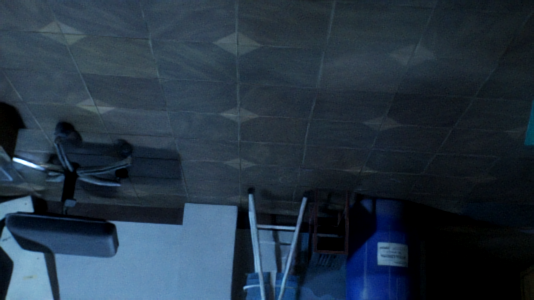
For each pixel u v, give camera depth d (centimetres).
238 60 252.5
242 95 278.2
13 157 329.9
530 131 291.9
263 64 253.8
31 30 240.3
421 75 255.1
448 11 216.2
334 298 412.0
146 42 243.6
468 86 261.0
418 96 270.8
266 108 288.3
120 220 424.3
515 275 547.0
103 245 321.5
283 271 416.6
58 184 396.6
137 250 418.4
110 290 409.9
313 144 321.4
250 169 356.8
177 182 382.2
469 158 327.1
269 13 222.6
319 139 315.6
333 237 369.9
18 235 312.2
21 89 284.0
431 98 271.8
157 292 410.3
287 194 391.2
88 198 418.5
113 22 232.6
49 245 324.9
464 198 381.1
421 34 229.7
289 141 319.7
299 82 265.4
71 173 334.1
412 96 271.1
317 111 288.3
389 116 289.1
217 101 284.7
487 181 354.5
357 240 386.0
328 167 348.2
